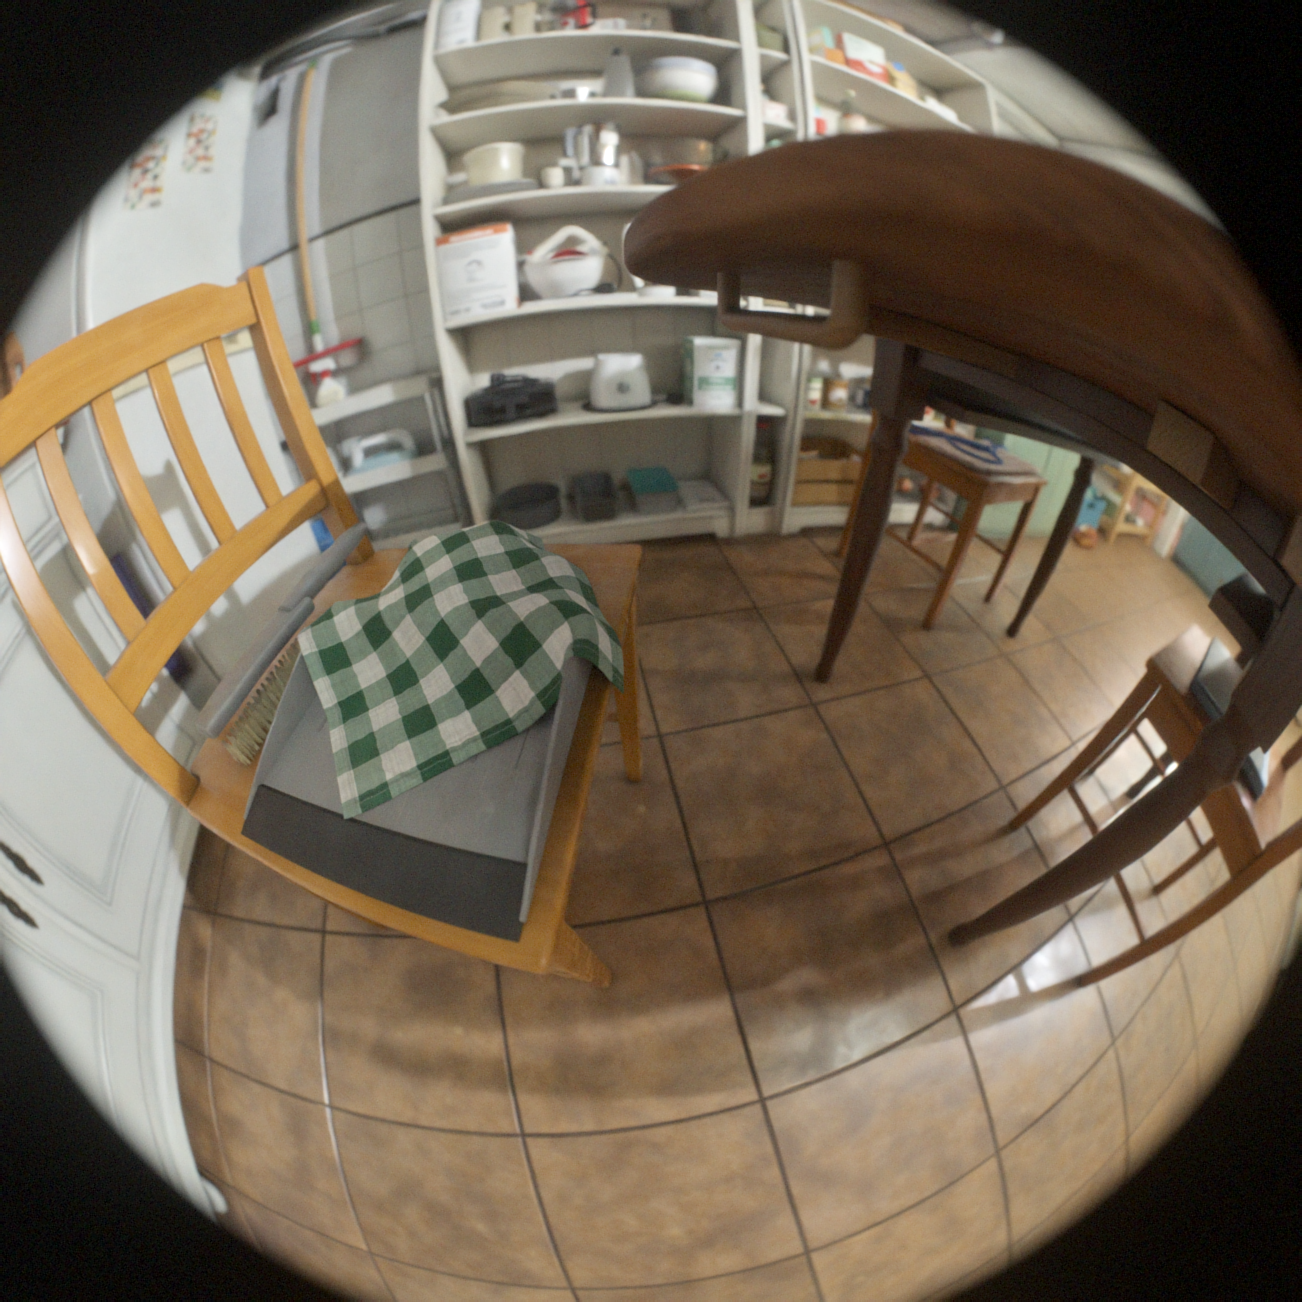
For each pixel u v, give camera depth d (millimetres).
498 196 583
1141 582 1298
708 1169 284
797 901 585
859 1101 333
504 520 1260
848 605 758
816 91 447
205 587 279
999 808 649
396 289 845
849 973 489
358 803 241
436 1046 410
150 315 121
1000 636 1009
